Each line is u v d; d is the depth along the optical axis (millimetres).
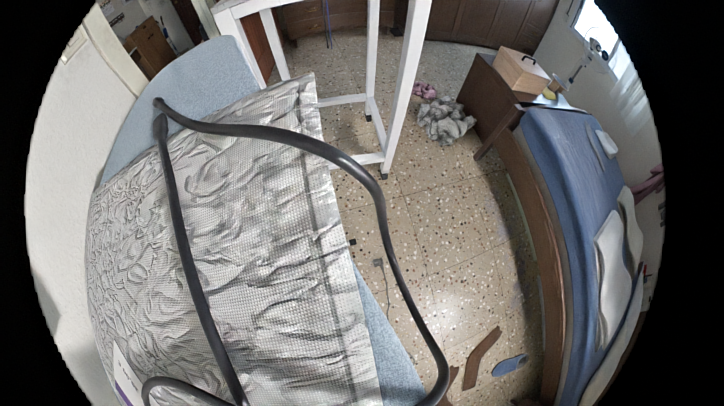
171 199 87
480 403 610
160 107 117
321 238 85
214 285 80
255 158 99
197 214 91
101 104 139
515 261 870
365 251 944
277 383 65
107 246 88
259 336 73
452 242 932
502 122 737
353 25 1341
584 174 460
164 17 1108
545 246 609
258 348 71
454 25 1240
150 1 687
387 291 876
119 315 70
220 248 85
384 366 68
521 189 733
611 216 362
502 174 1030
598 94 648
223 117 111
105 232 92
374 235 965
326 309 76
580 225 413
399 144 1109
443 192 1013
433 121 1067
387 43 1460
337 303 77
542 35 1020
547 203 604
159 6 880
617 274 261
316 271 81
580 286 389
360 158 857
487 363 705
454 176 1037
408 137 1122
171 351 67
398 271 170
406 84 480
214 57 144
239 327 74
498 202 979
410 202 1005
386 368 67
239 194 93
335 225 86
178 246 79
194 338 71
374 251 942
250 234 87
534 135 593
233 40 154
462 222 959
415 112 1180
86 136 117
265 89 115
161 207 94
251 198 92
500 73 726
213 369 66
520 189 740
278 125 104
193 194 95
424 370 742
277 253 84
